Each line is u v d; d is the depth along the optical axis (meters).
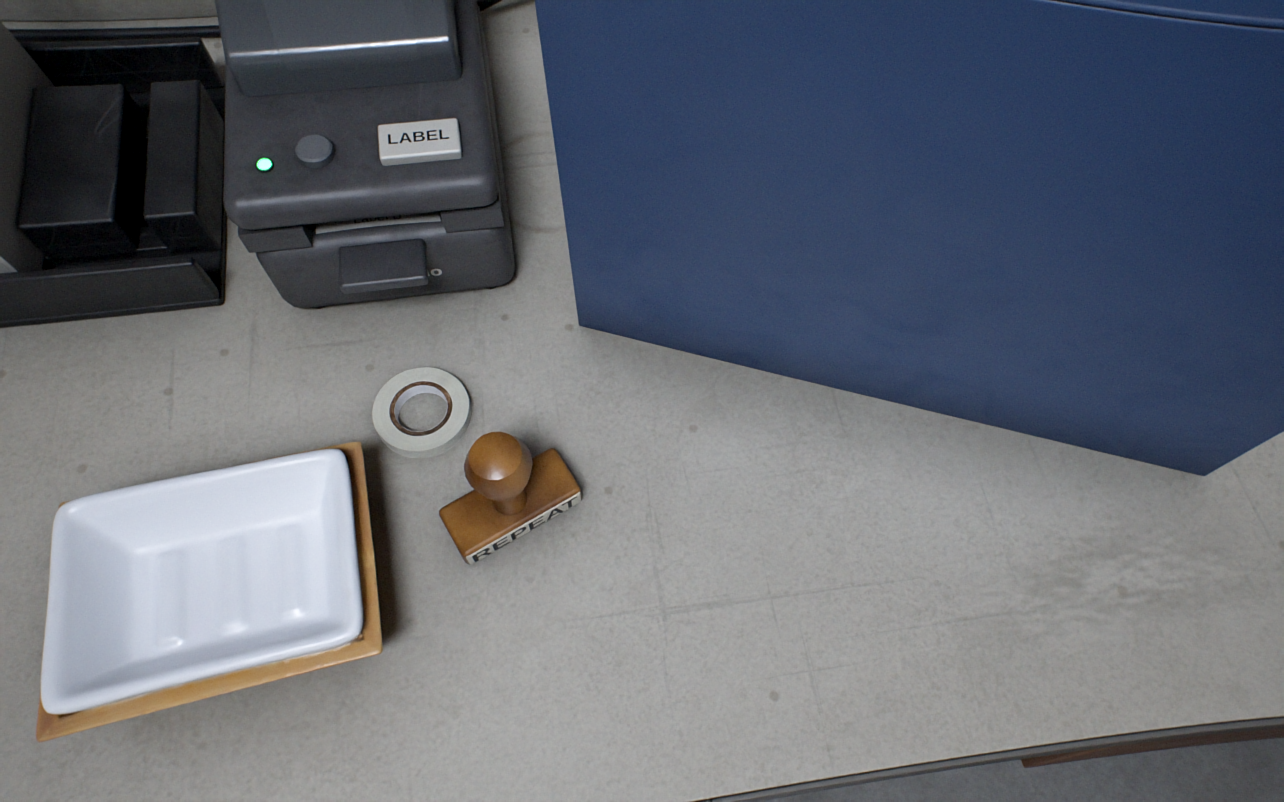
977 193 0.325
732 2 0.281
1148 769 1.257
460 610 0.427
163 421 0.467
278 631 0.398
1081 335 0.384
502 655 0.419
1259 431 0.415
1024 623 0.430
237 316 0.494
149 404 0.471
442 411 0.472
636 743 0.403
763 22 0.284
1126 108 0.279
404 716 0.407
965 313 0.391
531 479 0.435
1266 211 0.302
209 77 0.547
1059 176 0.309
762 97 0.311
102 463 0.457
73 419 0.466
